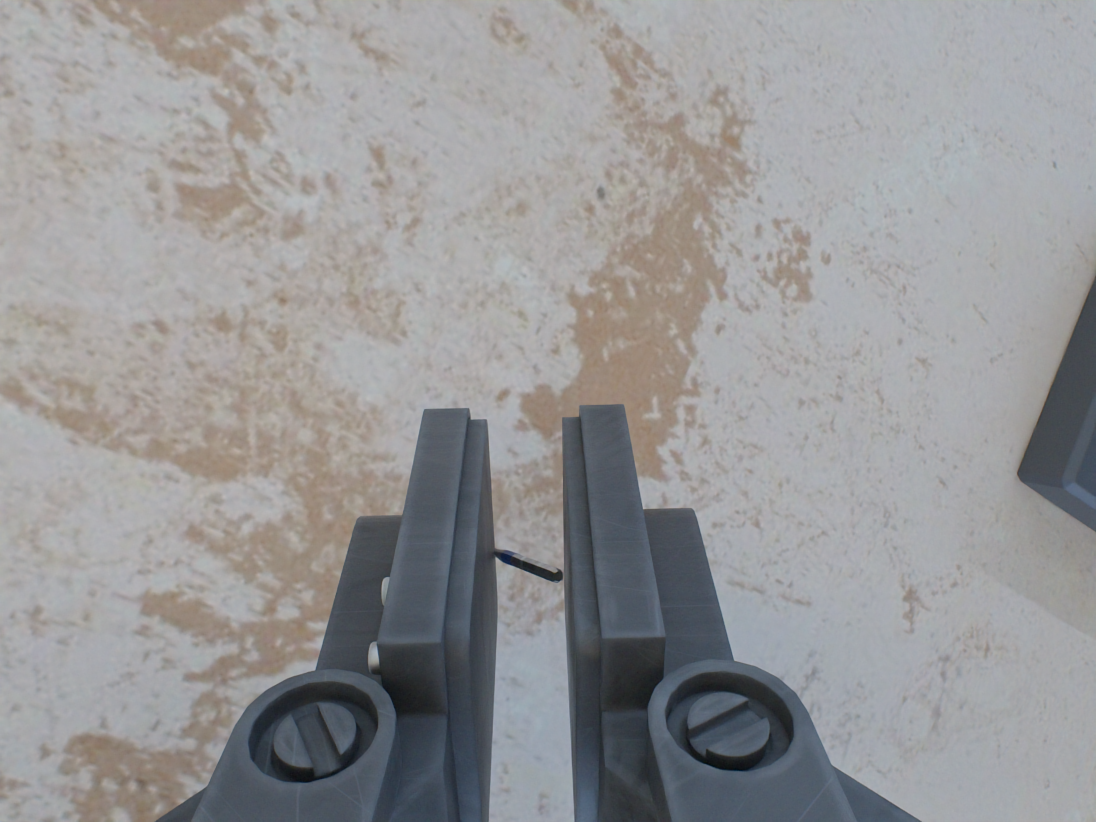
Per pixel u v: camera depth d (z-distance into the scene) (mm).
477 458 98
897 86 161
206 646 120
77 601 113
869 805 68
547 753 141
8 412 109
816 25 153
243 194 118
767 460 154
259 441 121
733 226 149
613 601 76
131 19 111
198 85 115
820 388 158
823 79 154
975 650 178
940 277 168
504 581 136
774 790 63
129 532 115
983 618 178
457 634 76
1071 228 181
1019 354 177
